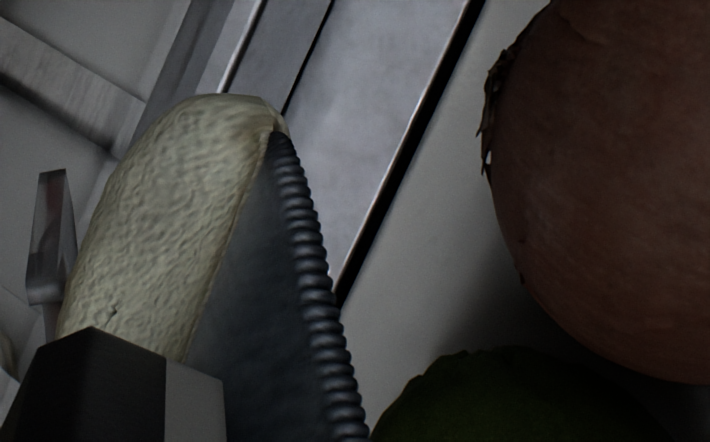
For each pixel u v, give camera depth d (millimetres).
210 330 85
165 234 94
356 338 325
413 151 328
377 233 326
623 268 227
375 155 326
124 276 94
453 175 316
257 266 85
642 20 227
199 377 77
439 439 259
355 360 325
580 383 263
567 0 241
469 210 314
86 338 76
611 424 255
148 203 95
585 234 229
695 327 226
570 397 259
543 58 240
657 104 221
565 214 232
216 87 312
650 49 224
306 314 80
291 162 90
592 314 236
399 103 324
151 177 96
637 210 223
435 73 320
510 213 246
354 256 329
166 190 95
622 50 227
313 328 79
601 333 238
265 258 85
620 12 230
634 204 223
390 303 321
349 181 329
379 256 324
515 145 242
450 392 265
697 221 218
